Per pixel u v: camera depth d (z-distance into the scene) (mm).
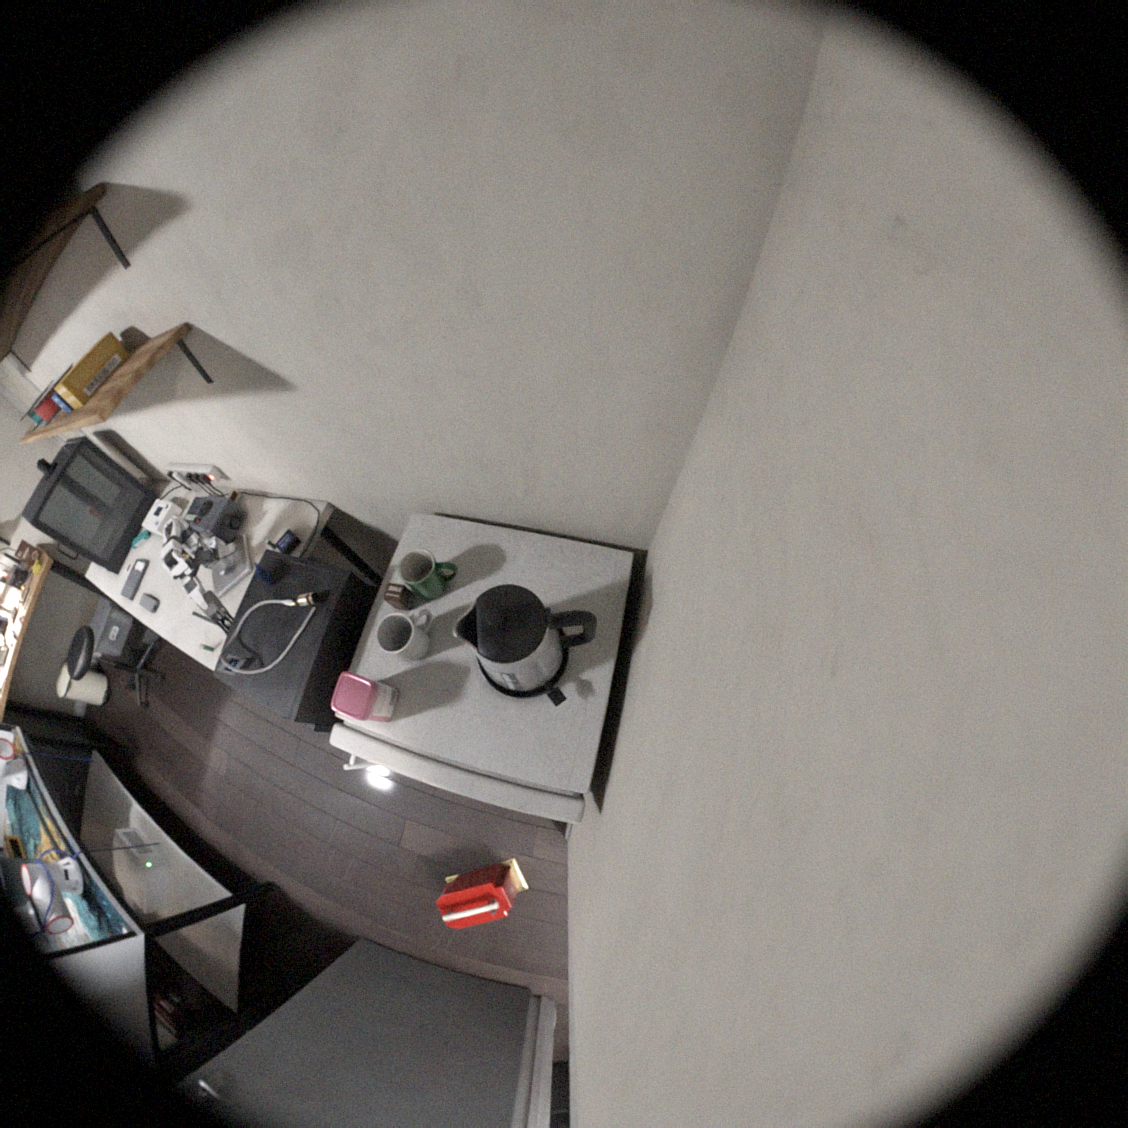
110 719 1210
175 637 740
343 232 263
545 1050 623
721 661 244
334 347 432
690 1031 94
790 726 138
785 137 132
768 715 160
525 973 973
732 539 272
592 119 157
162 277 250
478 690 665
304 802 1222
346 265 305
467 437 599
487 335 402
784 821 117
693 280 289
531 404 506
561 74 120
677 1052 90
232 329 381
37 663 824
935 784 57
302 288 330
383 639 630
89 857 391
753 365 262
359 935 986
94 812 773
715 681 246
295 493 926
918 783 63
